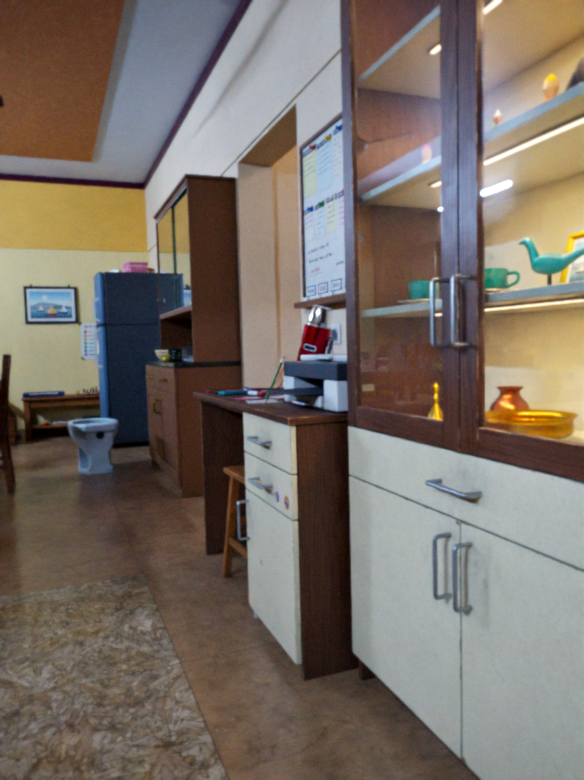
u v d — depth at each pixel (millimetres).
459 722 1268
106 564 2733
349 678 1744
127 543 3023
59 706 1644
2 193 6776
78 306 7143
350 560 1767
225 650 1925
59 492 4169
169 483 4361
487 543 1156
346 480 1747
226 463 2834
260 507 1960
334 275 2607
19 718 1594
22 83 4491
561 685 1000
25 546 3018
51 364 7074
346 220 1628
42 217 6936
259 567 2003
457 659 1264
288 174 4038
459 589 1245
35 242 6926
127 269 6015
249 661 1854
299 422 1675
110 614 2211
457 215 1190
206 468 2801
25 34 3803
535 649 1051
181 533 3165
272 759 1410
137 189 7291
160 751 1448
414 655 1420
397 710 1586
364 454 1600
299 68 2839
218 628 2078
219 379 3952
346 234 1632
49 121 5240
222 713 1593
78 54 4076
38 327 7001
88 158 6267
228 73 3895
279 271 4055
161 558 2792
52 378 7087
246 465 2082
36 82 4480
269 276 3980
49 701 1669
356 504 1658
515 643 1097
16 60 4137
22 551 2943
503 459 1102
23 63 4182
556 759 1019
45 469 5010
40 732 1533
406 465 1410
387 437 1485
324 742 1466
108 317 5883
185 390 3876
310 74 2729
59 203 6992
